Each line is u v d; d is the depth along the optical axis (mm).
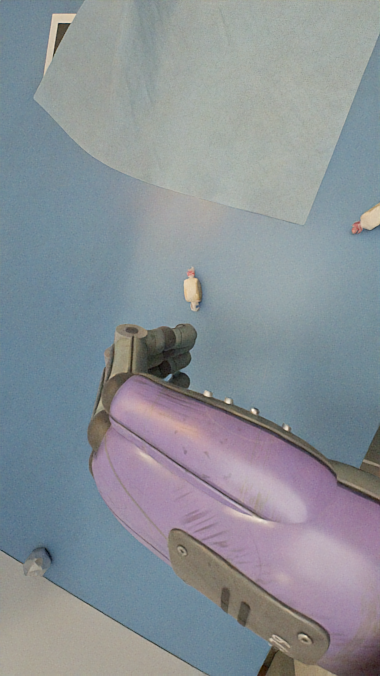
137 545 391
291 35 256
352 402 287
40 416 406
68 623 405
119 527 395
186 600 381
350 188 262
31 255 371
